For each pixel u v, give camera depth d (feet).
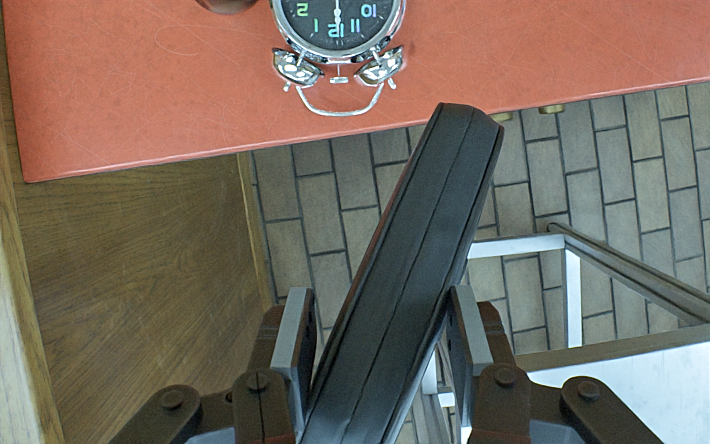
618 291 4.671
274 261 4.412
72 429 1.463
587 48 1.590
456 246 0.527
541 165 4.603
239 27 1.503
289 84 1.440
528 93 1.574
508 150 4.578
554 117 4.612
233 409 0.347
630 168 4.675
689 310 2.442
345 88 1.529
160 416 0.335
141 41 1.478
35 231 1.477
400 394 0.457
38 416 1.272
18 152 1.452
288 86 1.441
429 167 0.560
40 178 1.454
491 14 1.564
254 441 0.307
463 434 1.847
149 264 2.244
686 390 1.923
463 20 1.557
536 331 4.606
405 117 1.544
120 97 1.473
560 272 4.622
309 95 1.520
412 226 0.525
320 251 4.445
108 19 1.469
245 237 3.971
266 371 0.386
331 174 4.451
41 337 1.412
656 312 4.706
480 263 4.561
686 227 4.727
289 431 0.332
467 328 0.448
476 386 0.398
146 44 1.479
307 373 0.453
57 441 1.322
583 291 4.642
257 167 4.399
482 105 1.563
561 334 4.627
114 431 1.687
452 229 0.531
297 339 0.428
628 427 0.335
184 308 2.549
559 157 4.617
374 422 0.437
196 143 1.493
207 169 3.307
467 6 1.558
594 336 4.654
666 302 2.622
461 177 0.557
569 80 1.585
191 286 2.700
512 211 4.583
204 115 1.495
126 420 1.781
